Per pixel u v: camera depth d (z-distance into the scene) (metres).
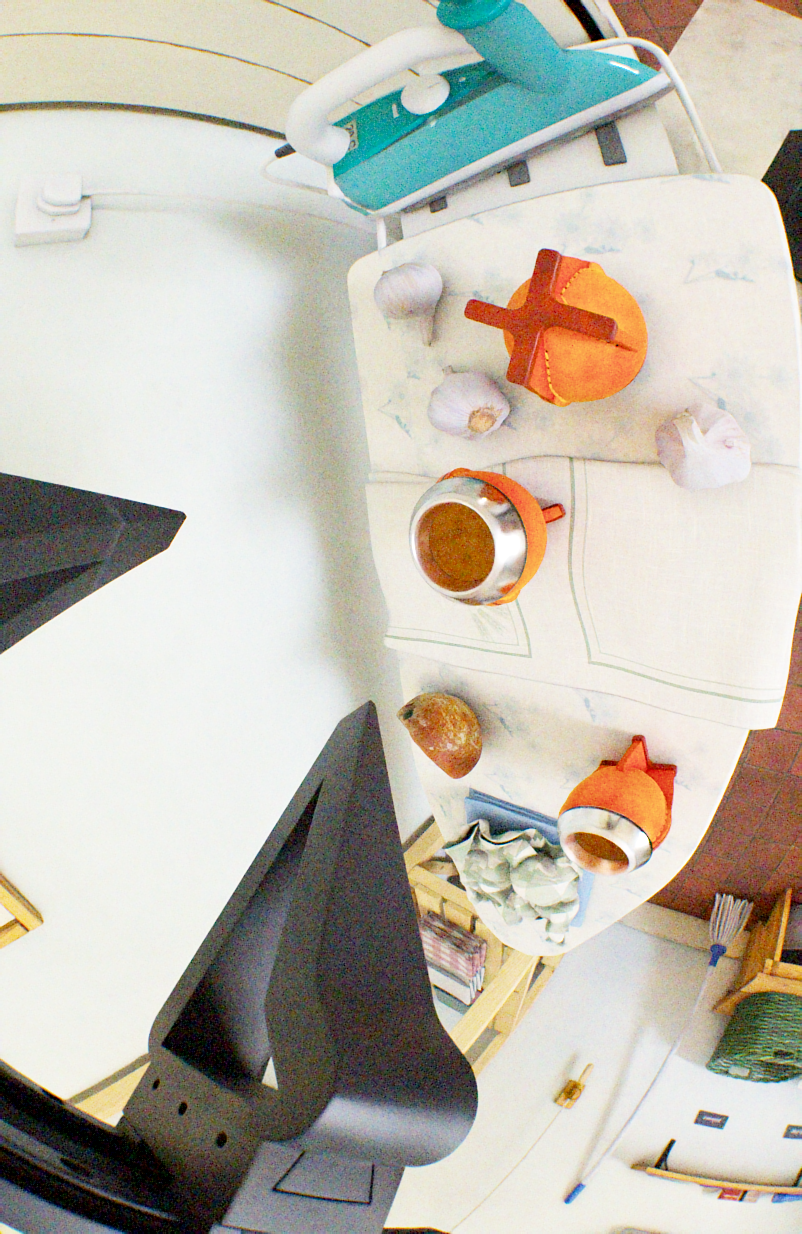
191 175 0.344
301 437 0.595
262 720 0.627
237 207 0.411
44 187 0.196
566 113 0.163
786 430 0.197
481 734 0.442
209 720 0.556
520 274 0.262
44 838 0.373
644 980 1.171
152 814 0.496
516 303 0.206
